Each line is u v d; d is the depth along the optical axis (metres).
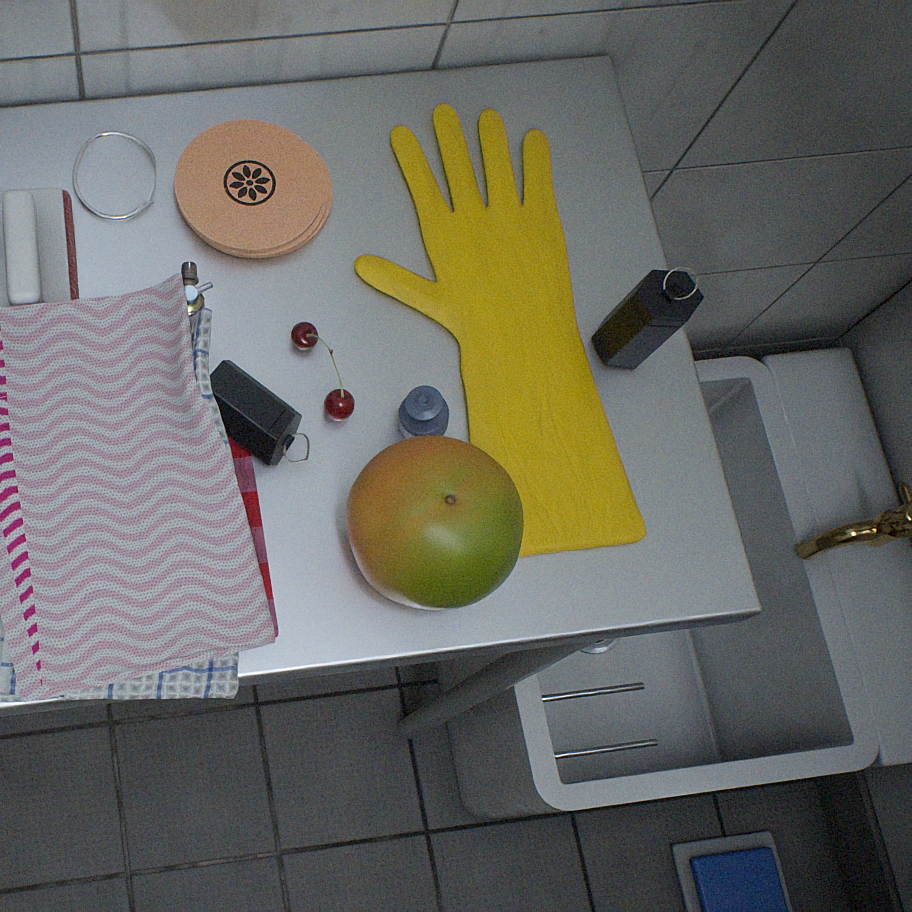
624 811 1.515
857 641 1.259
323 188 0.747
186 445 0.682
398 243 0.755
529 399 0.720
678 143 0.930
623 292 0.752
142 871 1.468
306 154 0.753
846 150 0.975
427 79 0.791
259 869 1.474
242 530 0.673
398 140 0.770
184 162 0.747
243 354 0.728
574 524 0.699
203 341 0.675
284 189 0.745
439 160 0.774
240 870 1.472
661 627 0.697
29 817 1.479
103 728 1.514
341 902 1.467
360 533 0.633
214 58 0.757
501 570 0.620
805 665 1.301
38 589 0.662
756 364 1.347
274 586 0.687
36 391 0.696
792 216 1.076
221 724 1.523
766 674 1.382
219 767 1.507
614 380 0.735
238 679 0.666
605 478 0.707
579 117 0.788
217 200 0.741
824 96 0.894
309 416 0.718
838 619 1.265
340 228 0.756
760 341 1.365
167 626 0.659
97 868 1.465
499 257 0.748
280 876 1.473
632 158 0.781
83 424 0.692
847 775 1.463
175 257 0.745
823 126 0.934
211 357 0.726
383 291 0.740
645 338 0.699
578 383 0.725
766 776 1.213
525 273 0.746
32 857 1.465
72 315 0.691
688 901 1.474
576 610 0.691
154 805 1.490
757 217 1.068
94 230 0.747
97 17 0.707
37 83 0.757
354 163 0.770
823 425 1.329
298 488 0.705
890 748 1.228
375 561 0.628
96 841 1.474
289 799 1.500
